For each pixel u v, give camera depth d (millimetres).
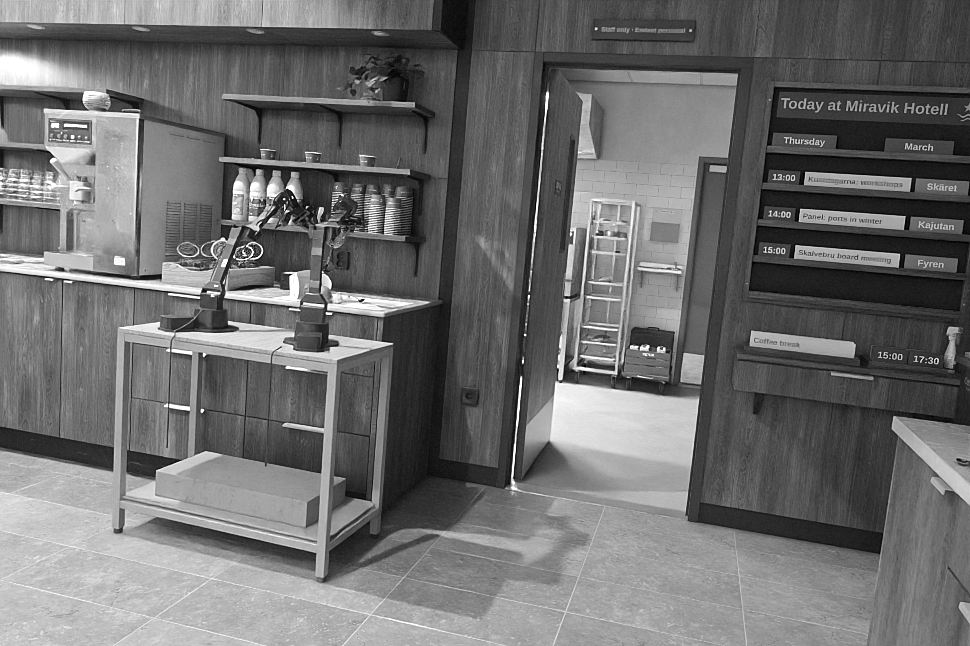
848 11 3349
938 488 1639
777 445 3589
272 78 4102
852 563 3382
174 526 3168
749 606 2894
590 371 7424
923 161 3302
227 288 3526
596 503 3852
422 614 2631
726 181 3599
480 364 3937
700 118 6956
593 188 7265
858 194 3350
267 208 3348
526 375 4023
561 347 6819
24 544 2896
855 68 3362
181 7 3800
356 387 3318
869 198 3382
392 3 3513
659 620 2729
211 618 2492
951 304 3334
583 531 3486
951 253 3317
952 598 1559
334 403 2714
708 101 6925
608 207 7244
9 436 3924
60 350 3717
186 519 2948
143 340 2936
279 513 2917
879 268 3355
